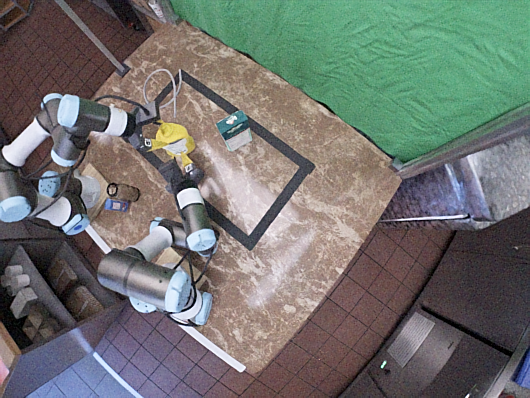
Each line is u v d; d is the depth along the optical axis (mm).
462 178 665
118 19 1664
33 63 1764
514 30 244
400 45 420
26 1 1869
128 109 842
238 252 766
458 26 307
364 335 1428
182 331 1420
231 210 786
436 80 438
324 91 778
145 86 853
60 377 1308
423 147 655
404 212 1086
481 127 418
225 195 794
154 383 1348
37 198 434
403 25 377
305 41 609
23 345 906
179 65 874
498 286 880
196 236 475
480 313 879
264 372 1383
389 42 434
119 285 345
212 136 826
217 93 853
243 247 768
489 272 983
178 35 900
